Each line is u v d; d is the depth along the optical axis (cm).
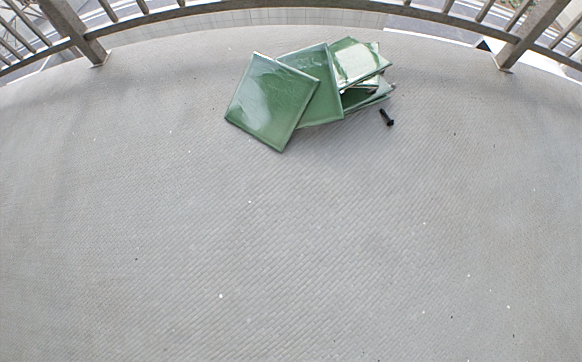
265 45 52.8
